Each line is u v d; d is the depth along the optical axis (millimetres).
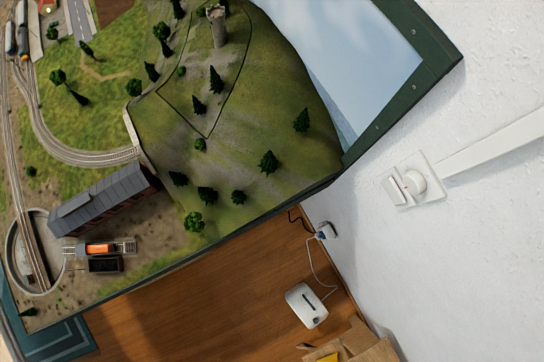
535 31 148
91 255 702
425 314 624
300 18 491
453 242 401
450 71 261
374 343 975
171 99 686
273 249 1531
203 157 686
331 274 1500
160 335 1419
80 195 647
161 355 1393
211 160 674
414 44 267
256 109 588
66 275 691
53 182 750
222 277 1497
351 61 425
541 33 144
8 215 726
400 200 480
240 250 1529
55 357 1354
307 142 611
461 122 284
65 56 854
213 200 713
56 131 787
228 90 606
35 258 692
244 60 587
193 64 663
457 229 378
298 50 579
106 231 720
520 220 251
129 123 662
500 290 323
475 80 236
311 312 1239
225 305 1463
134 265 701
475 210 323
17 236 735
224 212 698
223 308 1459
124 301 1458
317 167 624
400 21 266
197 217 664
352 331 1231
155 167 687
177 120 673
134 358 1383
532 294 260
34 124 789
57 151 766
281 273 1502
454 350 535
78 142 778
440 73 256
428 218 446
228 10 627
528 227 242
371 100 434
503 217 277
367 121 480
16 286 677
